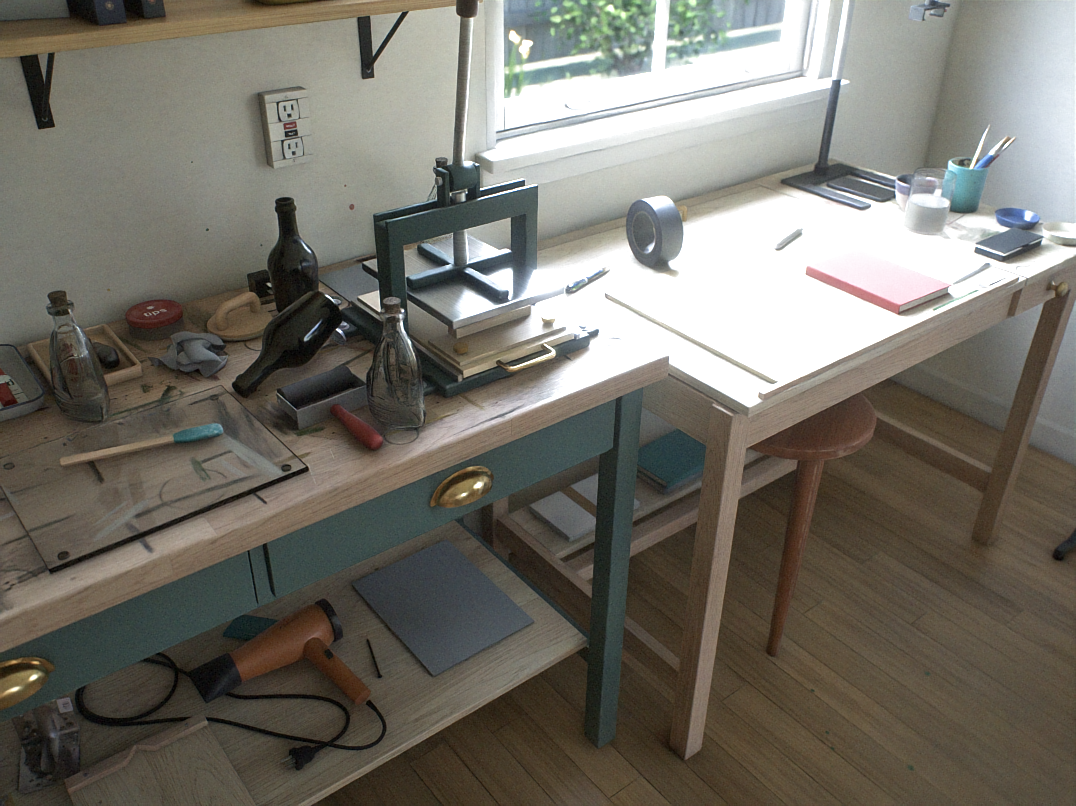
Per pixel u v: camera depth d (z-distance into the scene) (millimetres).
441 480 1302
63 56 1334
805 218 2104
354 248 1749
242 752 1576
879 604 2233
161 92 1433
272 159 1556
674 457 2330
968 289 1797
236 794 1495
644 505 2229
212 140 1509
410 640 1782
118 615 1078
